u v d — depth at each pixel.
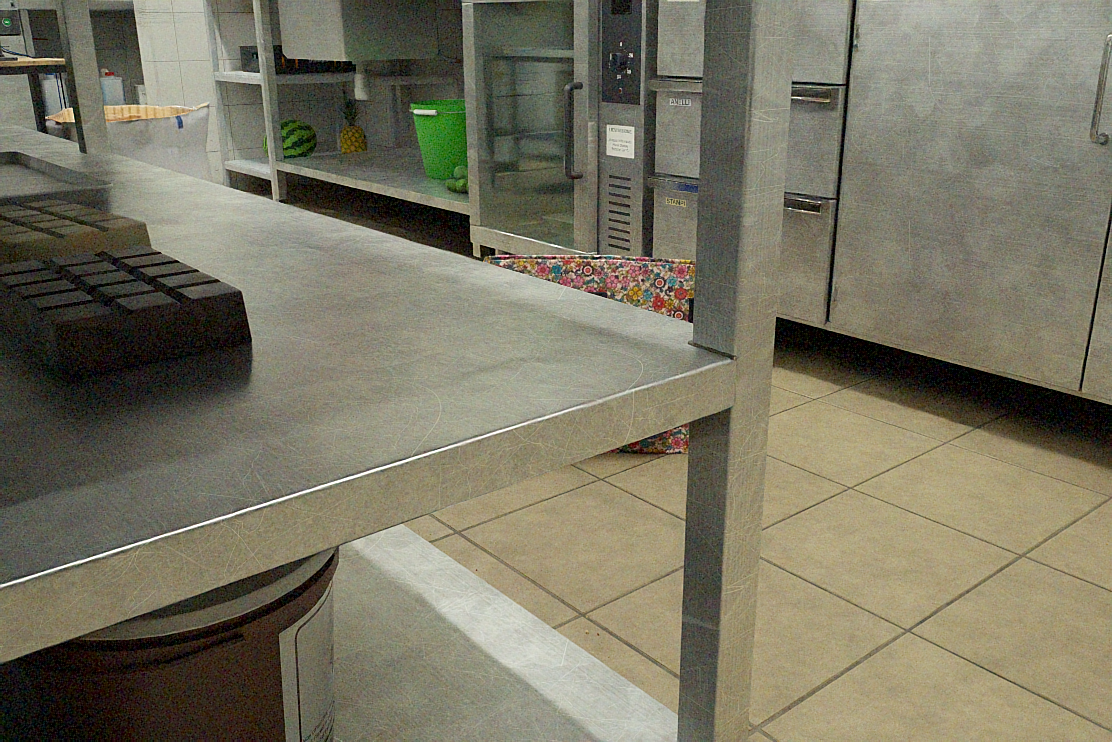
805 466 1.784
